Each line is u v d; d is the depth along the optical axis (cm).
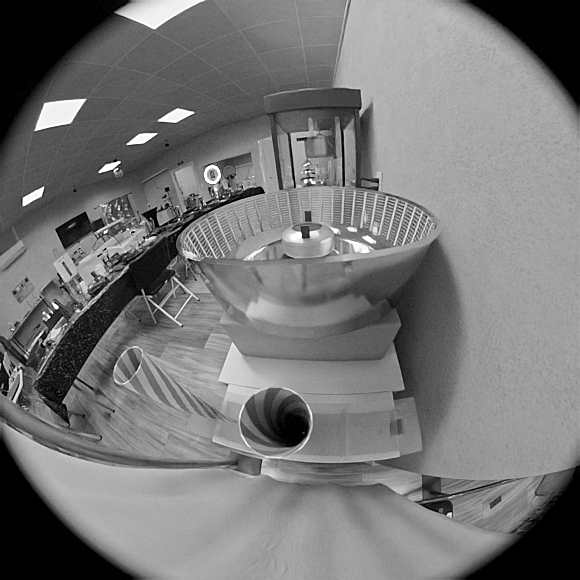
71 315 57.5
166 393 12.9
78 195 200.8
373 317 22.9
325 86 188.7
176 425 73.8
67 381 36.4
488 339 15.9
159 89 86.5
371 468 53.8
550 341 5.4
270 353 39.6
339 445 24.5
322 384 35.5
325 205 55.8
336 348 35.2
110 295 84.2
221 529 7.3
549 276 6.1
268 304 18.6
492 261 15.6
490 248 15.7
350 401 31.5
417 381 35.9
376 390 32.4
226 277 17.1
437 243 30.2
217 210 41.4
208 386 98.5
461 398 18.9
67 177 108.7
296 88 195.4
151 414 76.1
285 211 57.1
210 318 150.6
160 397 12.2
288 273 14.7
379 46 17.6
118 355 113.6
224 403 32.7
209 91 146.0
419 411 31.4
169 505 7.4
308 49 83.3
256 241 55.7
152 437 63.2
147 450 54.8
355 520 12.0
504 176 9.7
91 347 62.5
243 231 51.6
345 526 10.5
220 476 29.6
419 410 31.5
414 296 42.2
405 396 40.7
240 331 34.5
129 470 10.5
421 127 23.8
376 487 28.2
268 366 40.3
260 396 9.7
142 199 470.3
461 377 20.4
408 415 36.1
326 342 33.9
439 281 30.5
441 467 15.8
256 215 53.2
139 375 10.1
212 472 29.3
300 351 37.3
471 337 19.8
